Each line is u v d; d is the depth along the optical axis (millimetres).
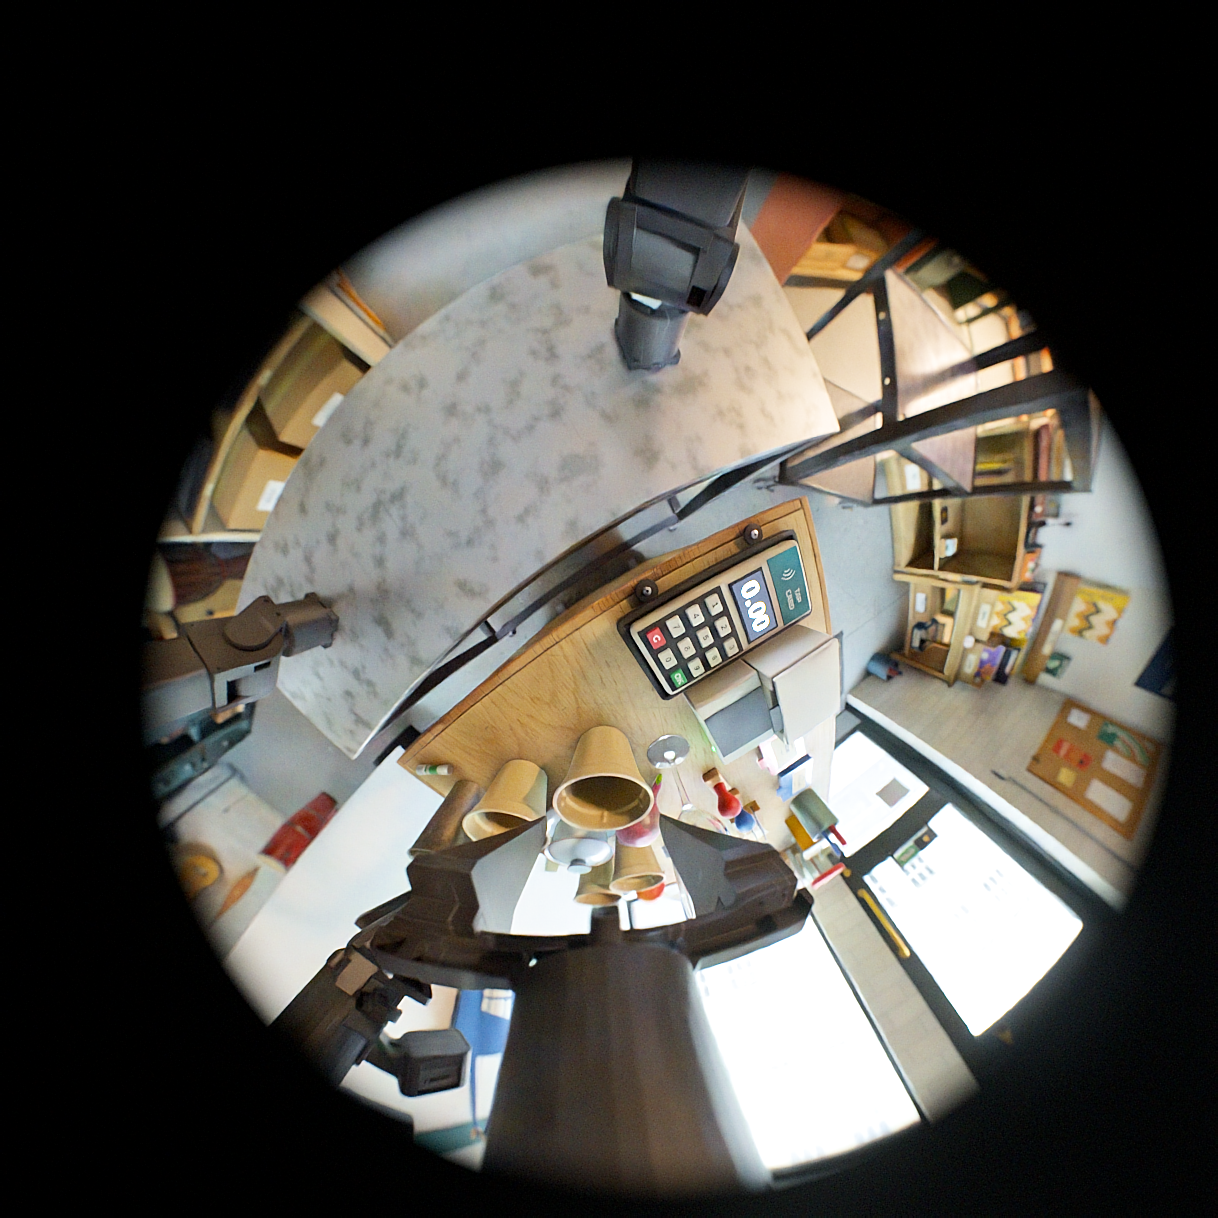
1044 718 575
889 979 418
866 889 824
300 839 711
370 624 174
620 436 162
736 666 228
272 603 84
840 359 580
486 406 121
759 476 876
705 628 193
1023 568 493
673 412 157
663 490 193
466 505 158
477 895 54
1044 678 635
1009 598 640
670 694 234
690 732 283
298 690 165
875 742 1415
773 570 184
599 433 157
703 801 363
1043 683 647
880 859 891
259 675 74
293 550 106
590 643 209
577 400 138
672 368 135
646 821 261
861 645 1503
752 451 185
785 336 120
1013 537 574
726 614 194
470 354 91
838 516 1021
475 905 54
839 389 552
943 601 1163
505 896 71
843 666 1551
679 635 194
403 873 508
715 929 60
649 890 413
